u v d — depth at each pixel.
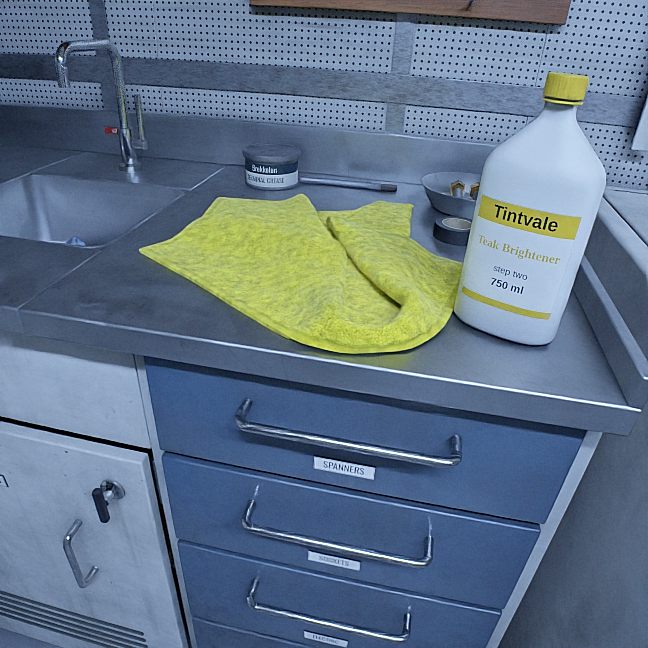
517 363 0.426
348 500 0.531
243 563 0.634
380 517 0.535
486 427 0.444
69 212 0.856
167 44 0.853
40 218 0.865
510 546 0.517
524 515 0.490
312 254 0.528
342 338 0.417
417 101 0.817
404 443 0.474
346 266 0.522
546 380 0.407
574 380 0.409
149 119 0.912
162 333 0.441
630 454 0.489
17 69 0.925
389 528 0.541
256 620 0.704
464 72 0.784
